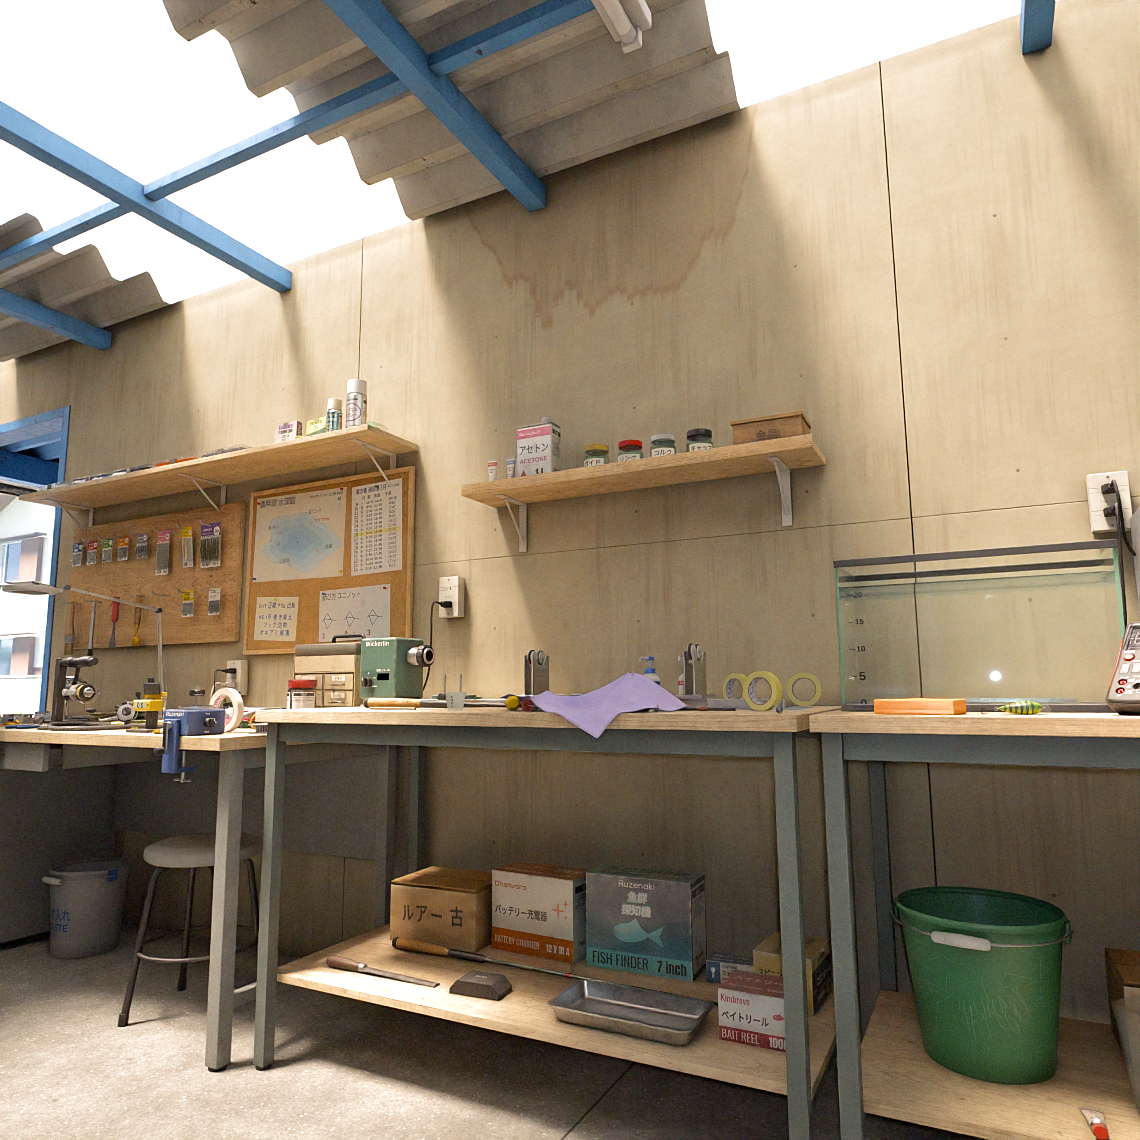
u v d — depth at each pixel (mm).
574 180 2410
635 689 1641
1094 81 1787
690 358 2164
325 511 2703
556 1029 1530
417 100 2091
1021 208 1827
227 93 2076
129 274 2958
